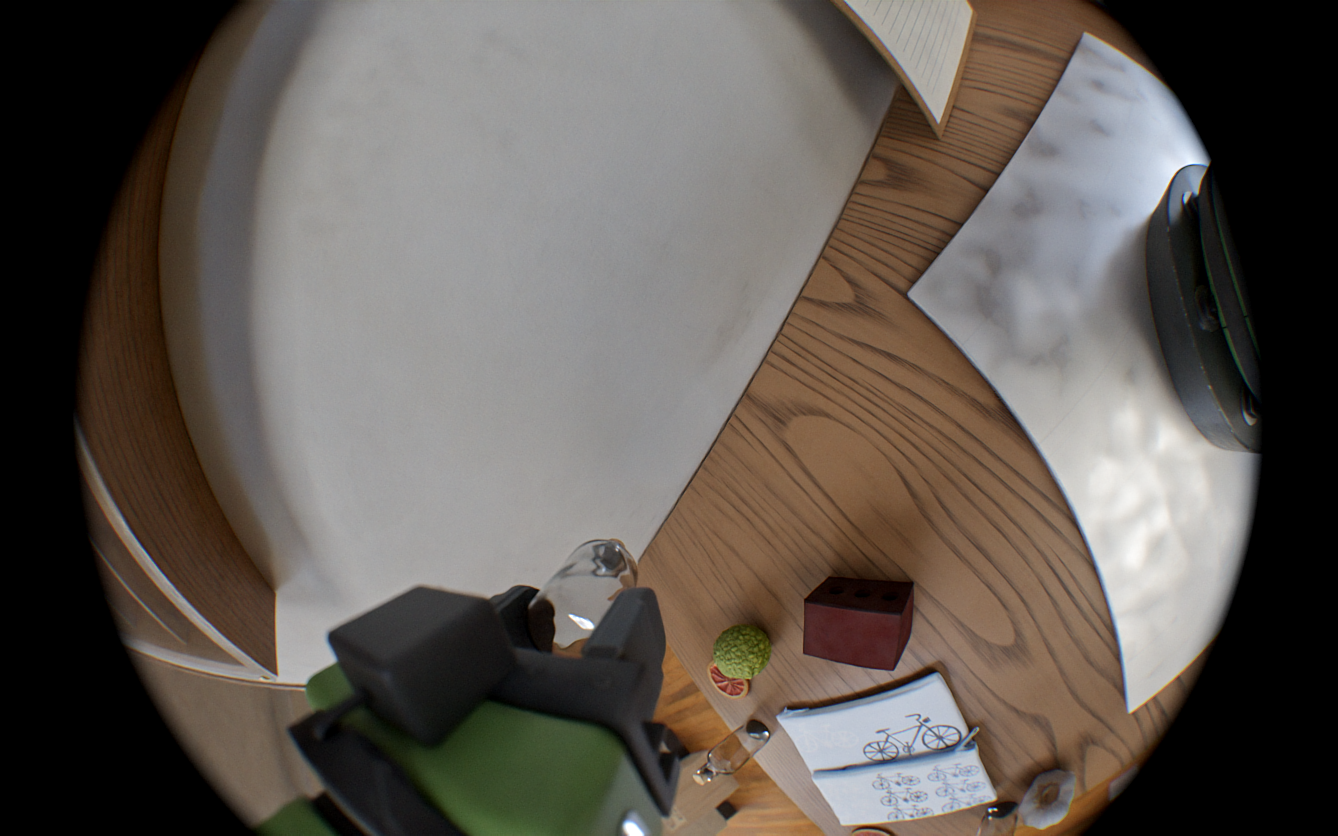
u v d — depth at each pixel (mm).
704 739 1222
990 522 154
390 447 172
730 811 952
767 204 221
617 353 235
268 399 102
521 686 56
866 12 89
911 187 193
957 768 92
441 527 234
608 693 54
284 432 116
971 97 126
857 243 237
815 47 141
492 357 184
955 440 181
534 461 252
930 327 196
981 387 167
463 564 275
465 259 143
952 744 113
